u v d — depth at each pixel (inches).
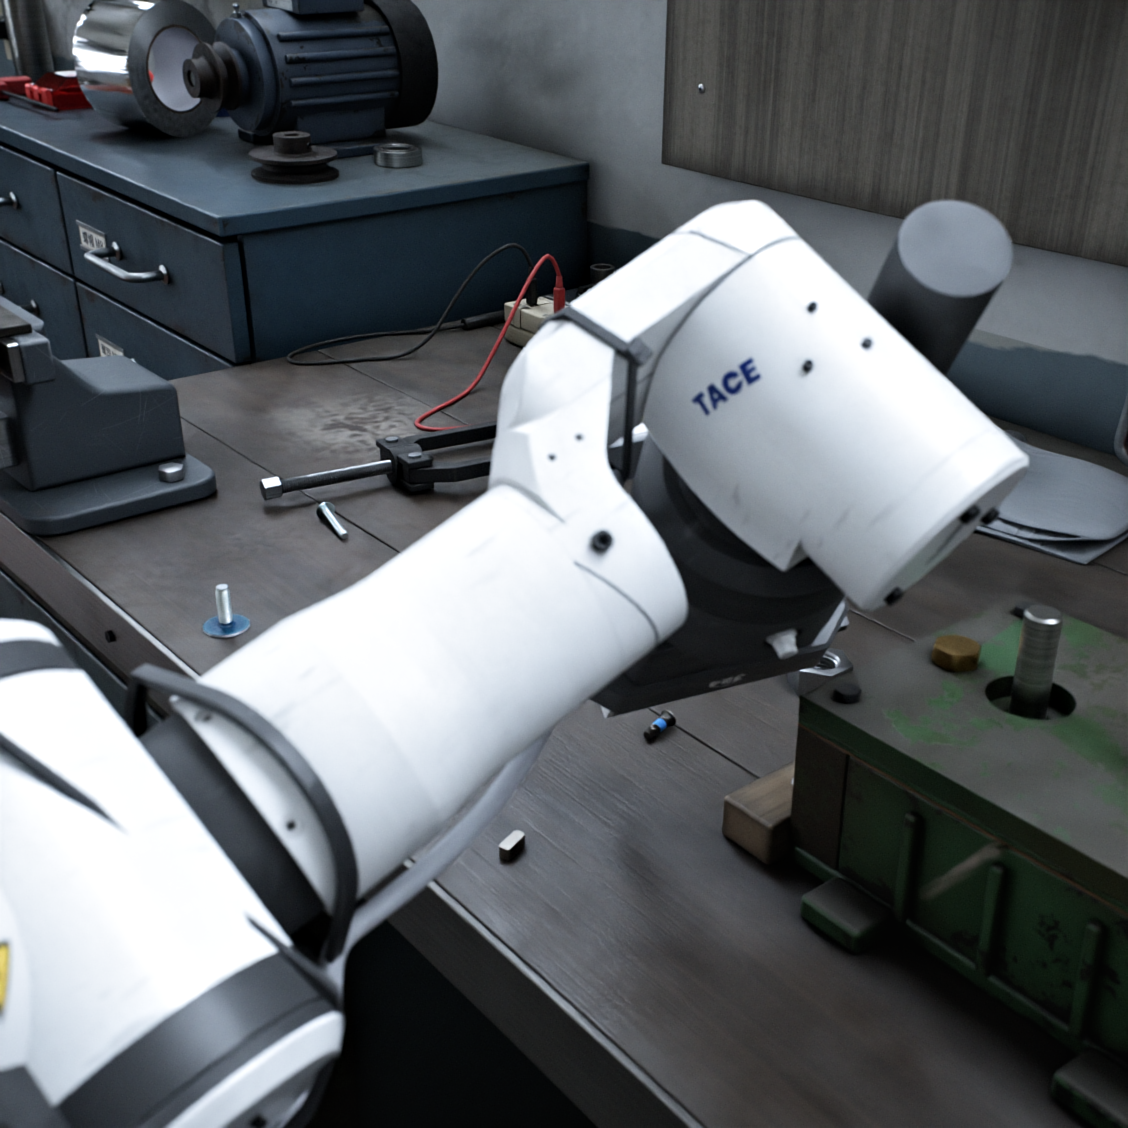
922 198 45.04
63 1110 11.76
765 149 49.42
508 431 16.32
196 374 54.37
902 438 16.21
